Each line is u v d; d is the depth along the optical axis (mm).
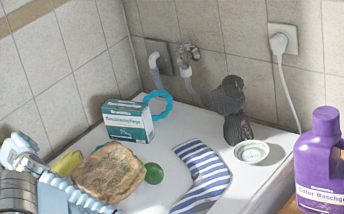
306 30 1386
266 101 1598
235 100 1446
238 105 1453
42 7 1531
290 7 1380
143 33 1776
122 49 1813
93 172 1373
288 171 1433
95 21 1695
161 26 1707
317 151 1206
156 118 1669
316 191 1261
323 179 1231
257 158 1436
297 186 1296
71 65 1661
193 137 1576
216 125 1605
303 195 1293
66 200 948
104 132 1675
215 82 1687
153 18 1710
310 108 1509
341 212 1261
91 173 1372
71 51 1649
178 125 1639
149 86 1897
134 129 1574
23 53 1517
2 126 1516
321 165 1213
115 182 1340
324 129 1175
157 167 1411
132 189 1361
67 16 1607
